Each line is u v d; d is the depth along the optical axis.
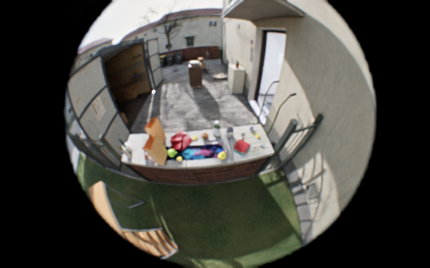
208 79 4.354
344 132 0.443
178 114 2.645
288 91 1.401
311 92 0.937
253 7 0.872
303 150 1.109
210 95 3.346
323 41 0.472
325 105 0.733
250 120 2.515
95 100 0.785
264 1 0.569
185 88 3.745
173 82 4.243
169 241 0.423
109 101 1.231
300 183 1.009
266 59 2.621
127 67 2.718
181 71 5.413
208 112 2.718
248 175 1.450
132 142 0.970
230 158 0.933
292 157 1.338
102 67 0.818
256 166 1.212
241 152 0.970
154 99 3.229
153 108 2.840
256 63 2.448
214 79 4.352
